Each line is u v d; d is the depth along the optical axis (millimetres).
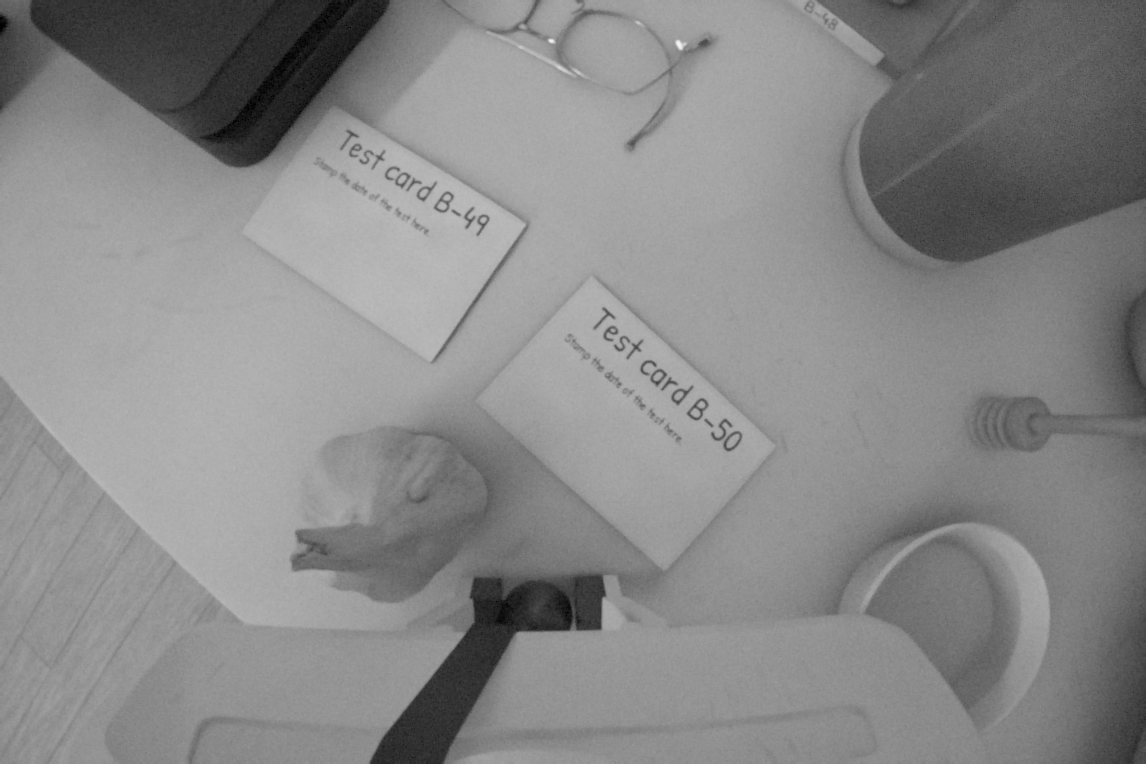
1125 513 215
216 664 128
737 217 214
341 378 207
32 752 996
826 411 212
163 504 203
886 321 214
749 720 117
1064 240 219
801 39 219
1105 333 218
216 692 118
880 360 213
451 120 212
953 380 214
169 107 159
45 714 1002
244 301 207
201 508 203
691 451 208
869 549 210
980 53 130
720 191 214
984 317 216
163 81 159
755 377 212
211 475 204
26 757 994
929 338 215
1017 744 209
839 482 211
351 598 204
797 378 212
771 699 122
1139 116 98
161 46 157
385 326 206
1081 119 110
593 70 215
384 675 130
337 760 105
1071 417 168
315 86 206
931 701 115
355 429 206
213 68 160
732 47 217
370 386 207
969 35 135
